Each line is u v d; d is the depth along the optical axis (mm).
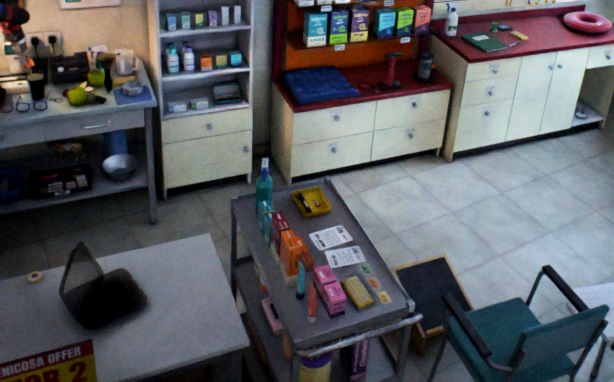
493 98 4698
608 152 5142
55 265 3543
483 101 4665
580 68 4984
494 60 4547
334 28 4188
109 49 3870
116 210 3986
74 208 3966
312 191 2888
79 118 3415
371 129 4441
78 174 3736
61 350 1833
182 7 3951
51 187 3632
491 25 5011
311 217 2738
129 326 2326
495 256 3942
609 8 5659
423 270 3423
